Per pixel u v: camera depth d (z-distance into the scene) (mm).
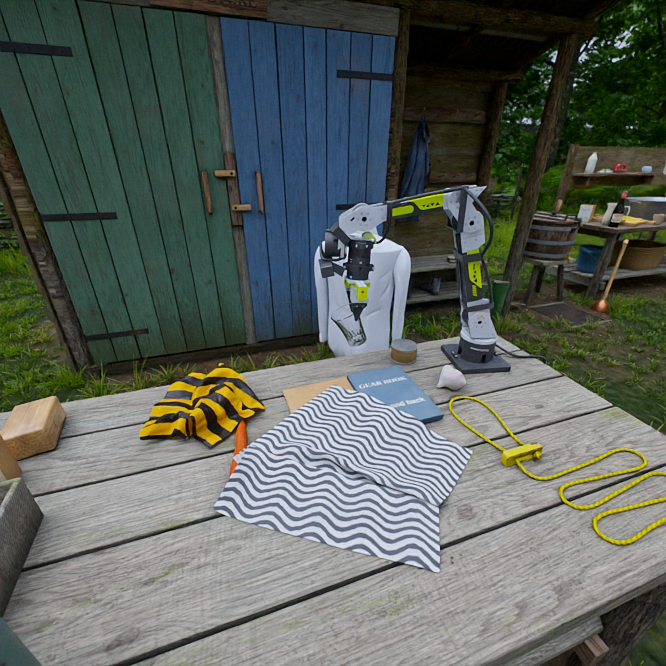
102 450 662
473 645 394
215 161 1826
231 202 1934
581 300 3283
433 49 2485
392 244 1727
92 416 751
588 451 662
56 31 1443
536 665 741
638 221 3239
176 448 667
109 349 2072
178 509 549
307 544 499
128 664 387
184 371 2241
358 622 414
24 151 1572
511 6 2105
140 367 2256
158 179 1780
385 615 421
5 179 1630
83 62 1508
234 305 2200
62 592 442
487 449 667
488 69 2665
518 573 464
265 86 1754
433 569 466
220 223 1965
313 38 1731
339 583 455
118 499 565
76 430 712
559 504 568
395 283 1791
